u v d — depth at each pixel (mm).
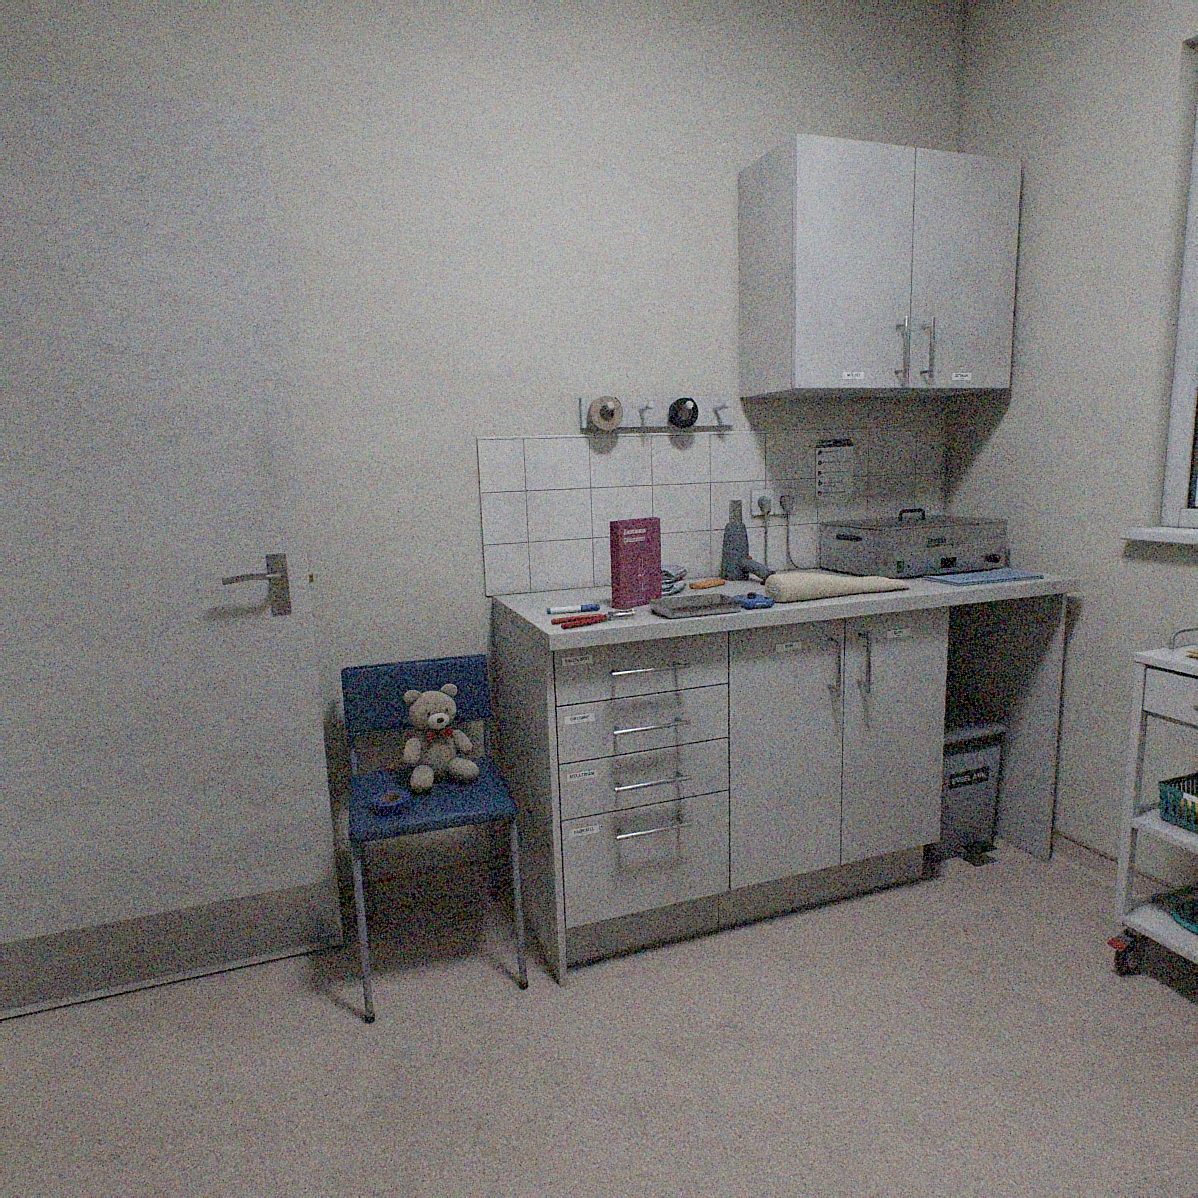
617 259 2301
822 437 2613
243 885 2039
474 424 2233
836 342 2229
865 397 2653
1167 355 2094
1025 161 2397
